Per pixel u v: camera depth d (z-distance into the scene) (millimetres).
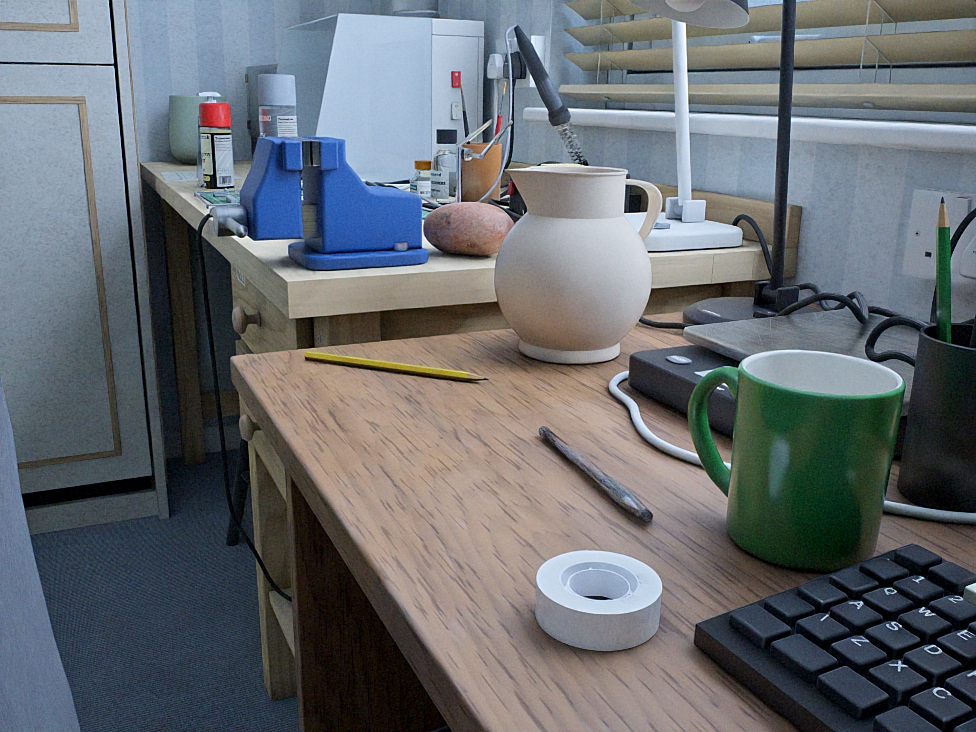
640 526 502
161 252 2352
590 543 482
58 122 1818
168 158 2298
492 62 1672
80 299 1926
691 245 1049
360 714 927
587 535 491
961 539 492
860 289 1015
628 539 487
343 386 734
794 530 448
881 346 710
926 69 1041
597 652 387
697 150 1249
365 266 905
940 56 945
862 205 999
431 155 1777
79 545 2001
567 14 1581
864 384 483
